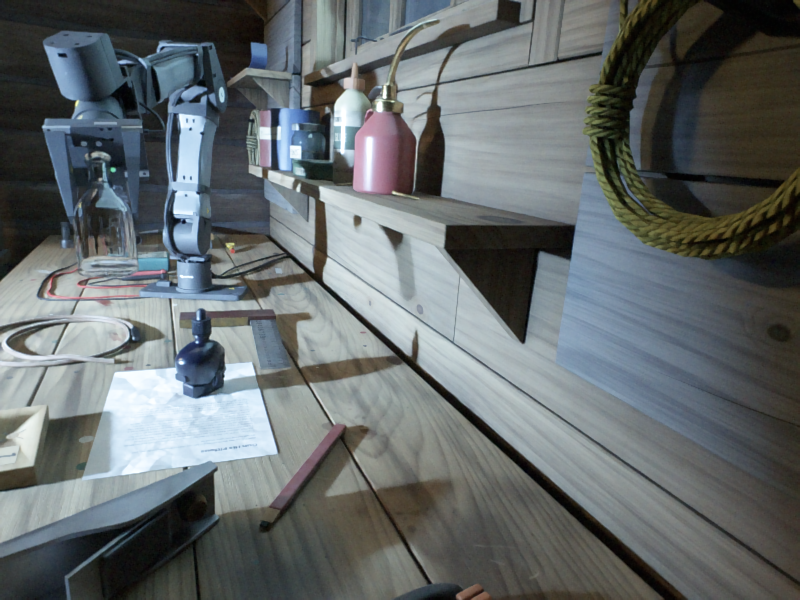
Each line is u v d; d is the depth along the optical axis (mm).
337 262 1134
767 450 309
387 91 654
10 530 404
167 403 608
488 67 580
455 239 425
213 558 389
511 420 578
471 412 654
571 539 433
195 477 397
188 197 965
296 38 1280
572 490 495
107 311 911
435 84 704
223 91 990
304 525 429
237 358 750
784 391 299
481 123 600
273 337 820
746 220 261
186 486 387
